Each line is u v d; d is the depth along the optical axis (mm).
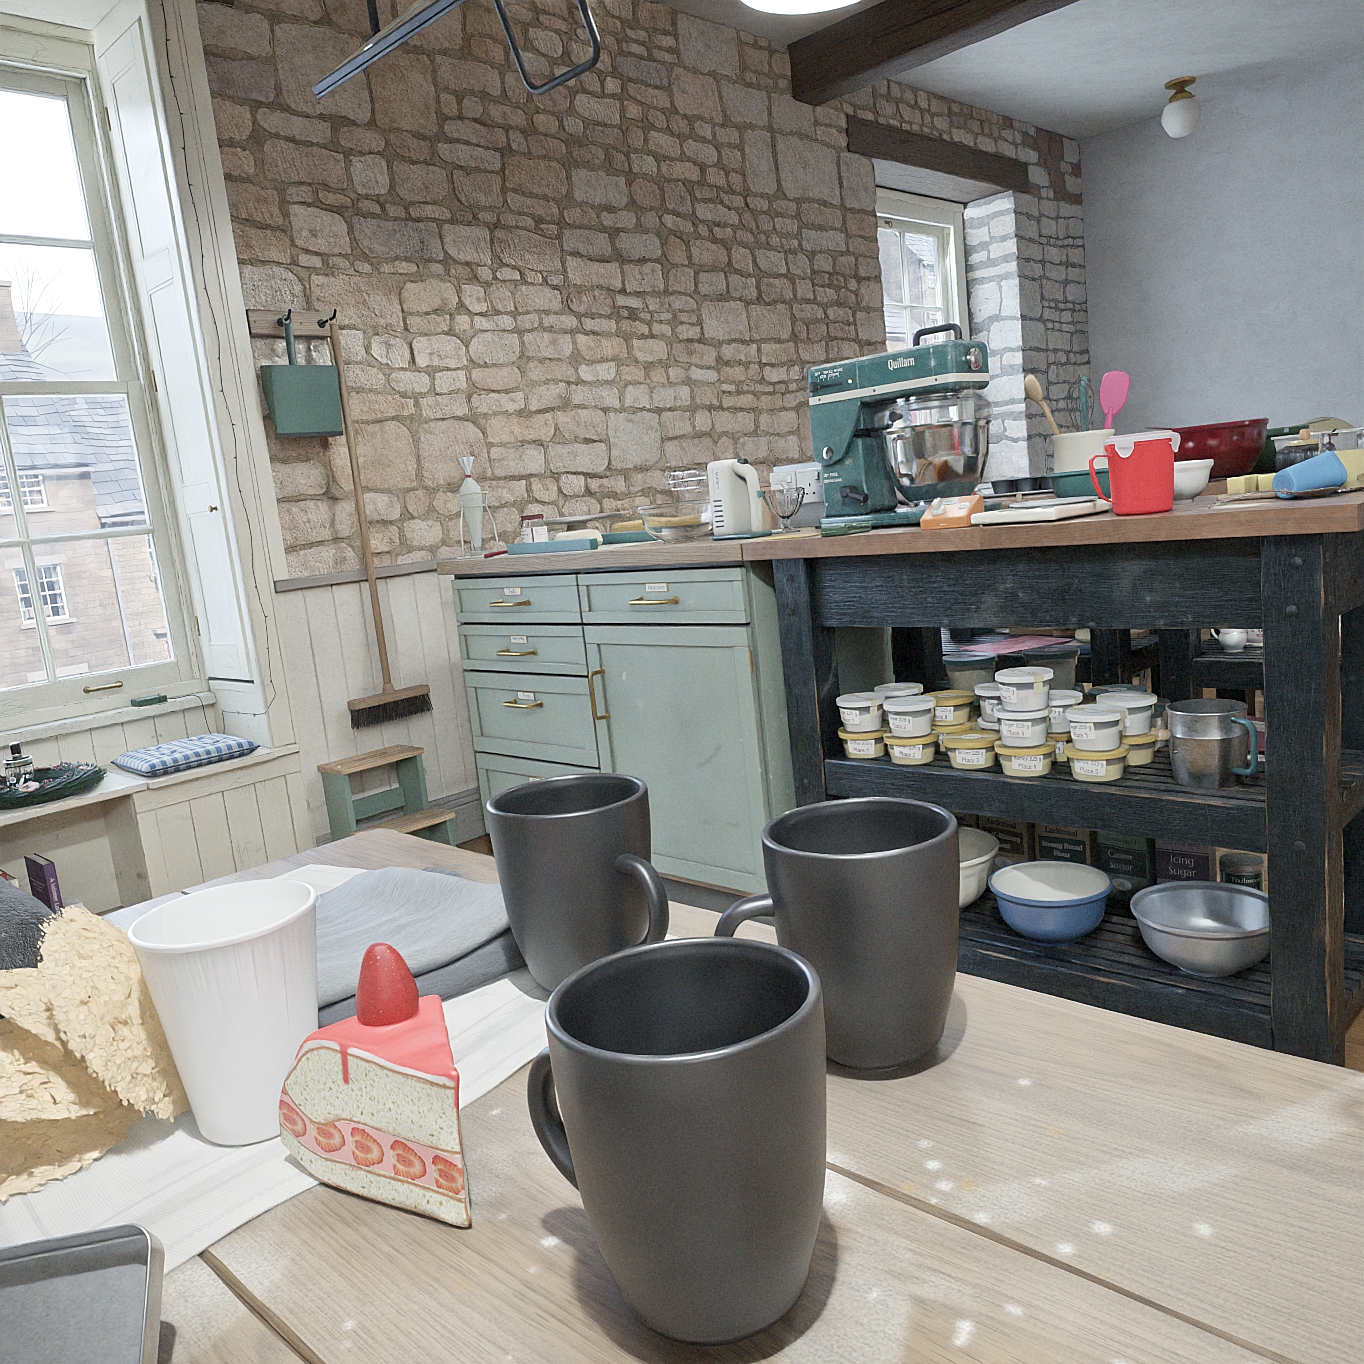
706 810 2736
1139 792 1978
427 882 734
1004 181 6248
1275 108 6129
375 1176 443
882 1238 395
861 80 4785
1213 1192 400
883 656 2889
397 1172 437
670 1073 314
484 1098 519
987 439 2323
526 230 3939
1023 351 6487
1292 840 1799
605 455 4235
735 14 4529
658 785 2841
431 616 3654
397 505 3610
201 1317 392
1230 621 1823
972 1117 462
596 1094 324
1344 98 5903
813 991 345
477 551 3270
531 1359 356
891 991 478
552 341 4029
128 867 3125
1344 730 2109
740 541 2510
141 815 3006
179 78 3013
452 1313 381
